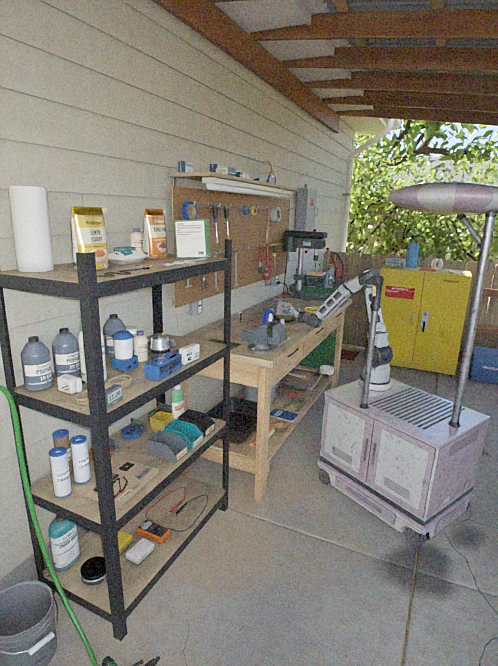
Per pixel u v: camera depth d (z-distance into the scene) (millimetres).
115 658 1522
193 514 2137
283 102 3442
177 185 2308
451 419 2093
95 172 1771
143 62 1929
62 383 1488
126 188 1949
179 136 2250
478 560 2027
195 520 2095
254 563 1990
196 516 2123
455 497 2179
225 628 1660
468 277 4109
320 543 2126
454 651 1578
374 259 4983
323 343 4084
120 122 1862
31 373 1473
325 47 2899
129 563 1816
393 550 2088
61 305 1709
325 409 2480
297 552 2064
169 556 1864
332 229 5452
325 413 2485
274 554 2048
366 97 4061
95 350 1266
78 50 1591
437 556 2052
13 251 1485
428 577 1926
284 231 3727
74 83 1604
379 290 2081
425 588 1866
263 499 2451
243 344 2376
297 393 3379
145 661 1517
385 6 2388
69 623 1649
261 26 2621
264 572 1940
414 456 2015
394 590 1855
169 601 1772
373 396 2412
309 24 2547
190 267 1680
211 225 2584
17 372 1573
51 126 1542
